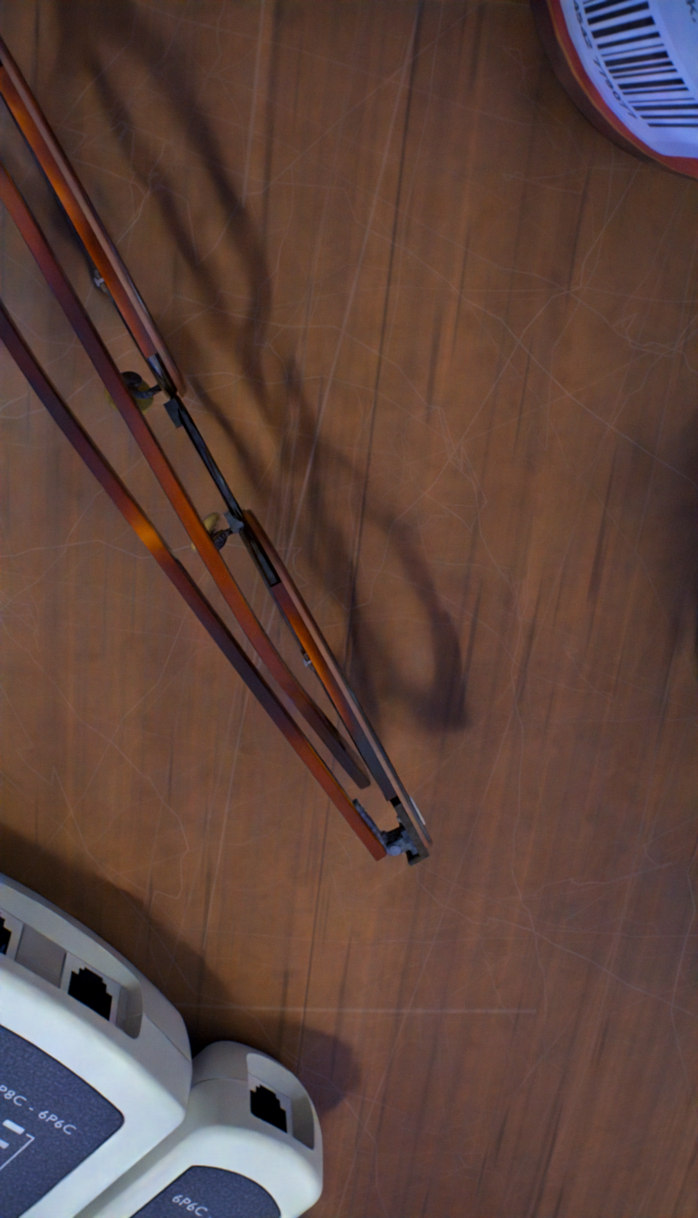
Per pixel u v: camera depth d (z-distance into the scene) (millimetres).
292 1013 247
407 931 241
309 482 202
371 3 174
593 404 201
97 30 172
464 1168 269
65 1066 210
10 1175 220
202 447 164
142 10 172
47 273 151
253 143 181
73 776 221
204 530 166
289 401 197
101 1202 229
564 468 205
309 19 174
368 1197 271
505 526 208
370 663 217
